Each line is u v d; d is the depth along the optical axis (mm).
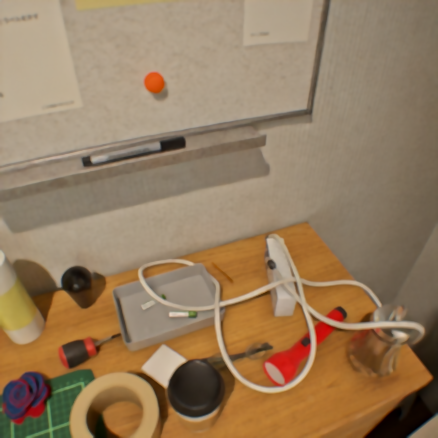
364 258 960
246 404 465
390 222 890
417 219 935
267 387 482
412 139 711
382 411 564
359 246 908
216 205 631
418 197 865
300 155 627
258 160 599
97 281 620
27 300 499
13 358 508
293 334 544
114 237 593
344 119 609
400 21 518
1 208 482
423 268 1086
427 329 1123
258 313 573
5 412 432
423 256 1075
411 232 969
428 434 574
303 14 447
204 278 617
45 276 591
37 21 348
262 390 473
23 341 521
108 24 377
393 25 519
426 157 770
